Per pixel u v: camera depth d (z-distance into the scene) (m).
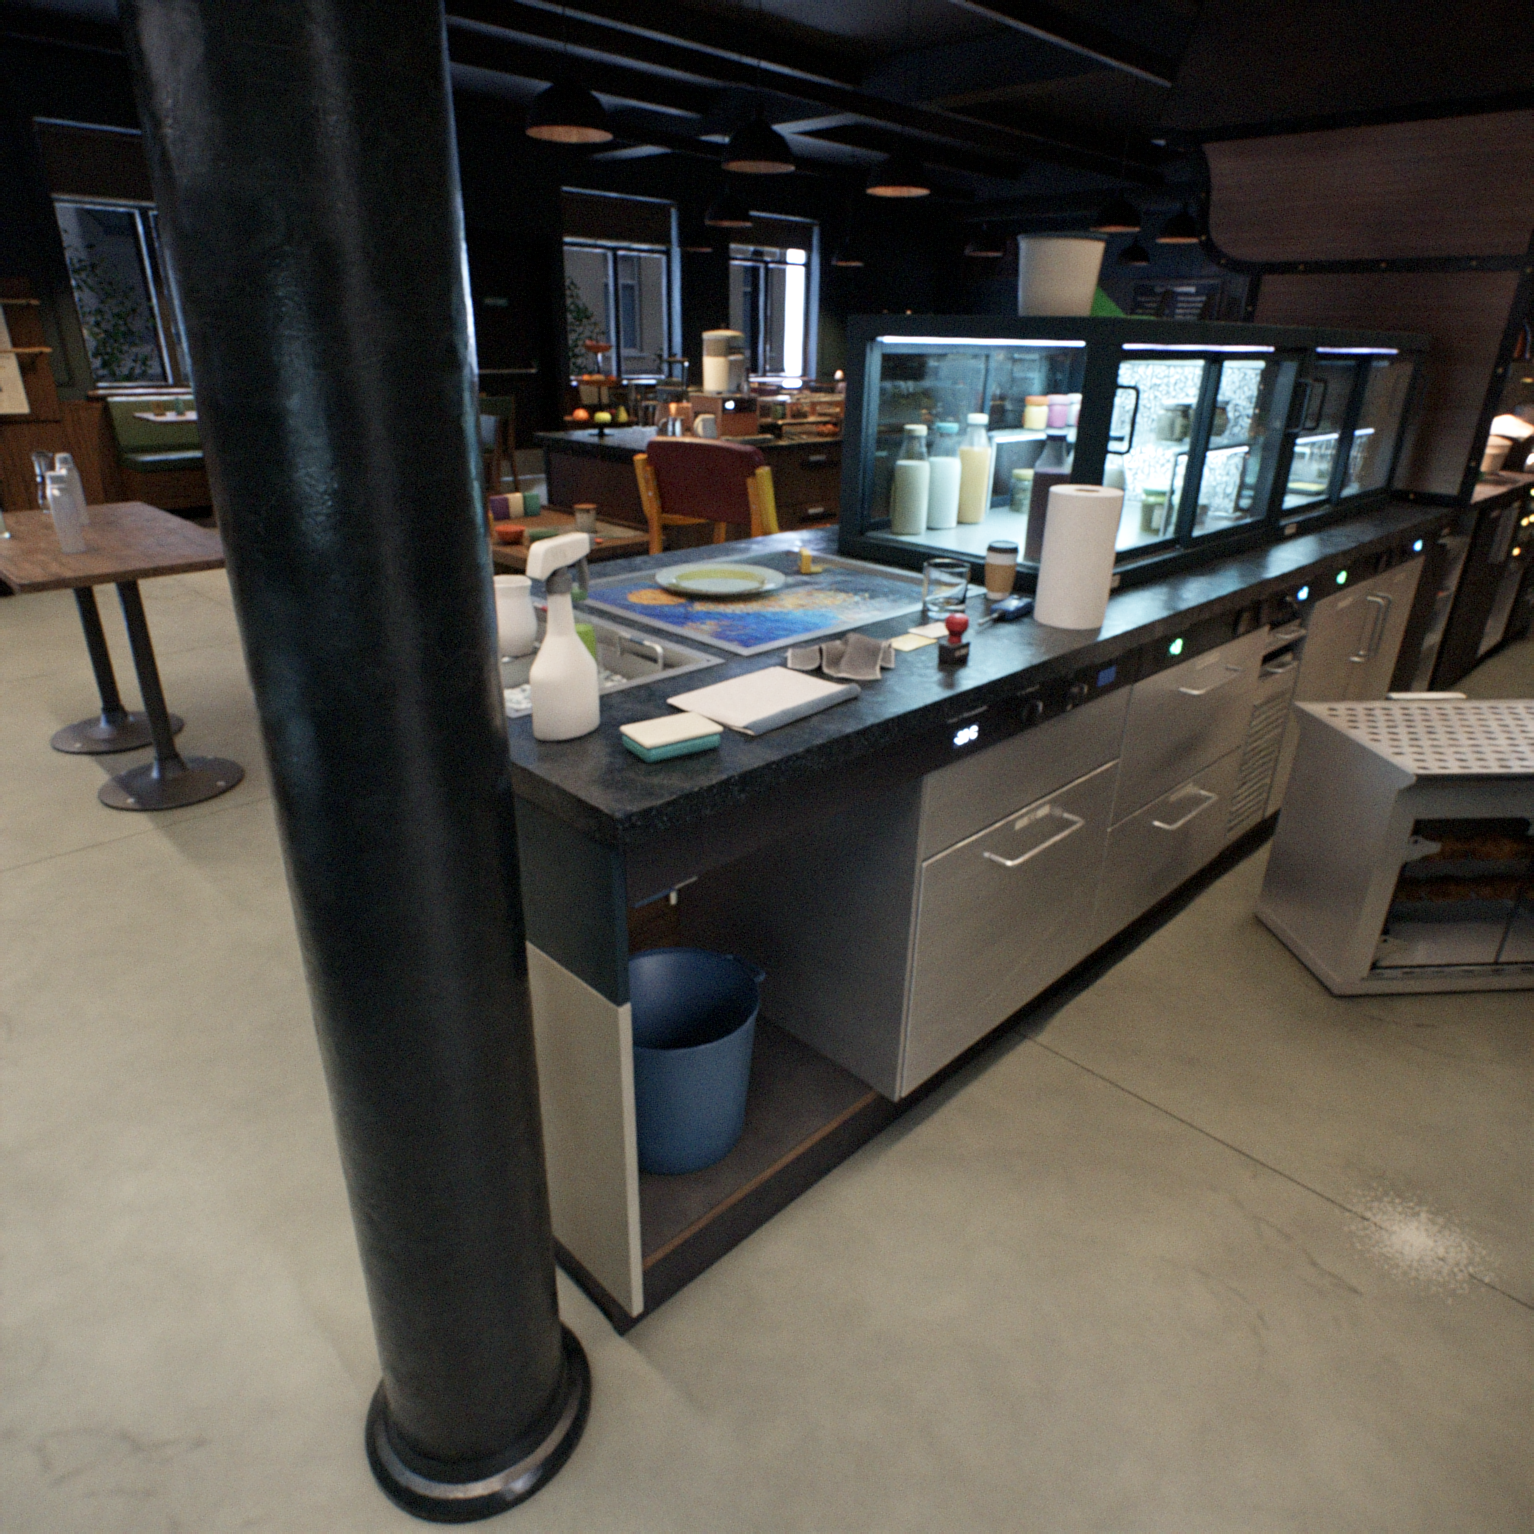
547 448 4.837
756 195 10.720
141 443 7.342
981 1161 1.827
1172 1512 1.286
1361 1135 1.908
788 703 1.377
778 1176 1.672
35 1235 1.635
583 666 1.237
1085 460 1.878
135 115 6.882
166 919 2.503
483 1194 1.118
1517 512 3.898
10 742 3.517
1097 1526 1.269
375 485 0.806
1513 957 2.396
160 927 2.470
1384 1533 1.269
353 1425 1.365
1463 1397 1.436
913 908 1.594
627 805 1.084
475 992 1.024
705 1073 1.495
